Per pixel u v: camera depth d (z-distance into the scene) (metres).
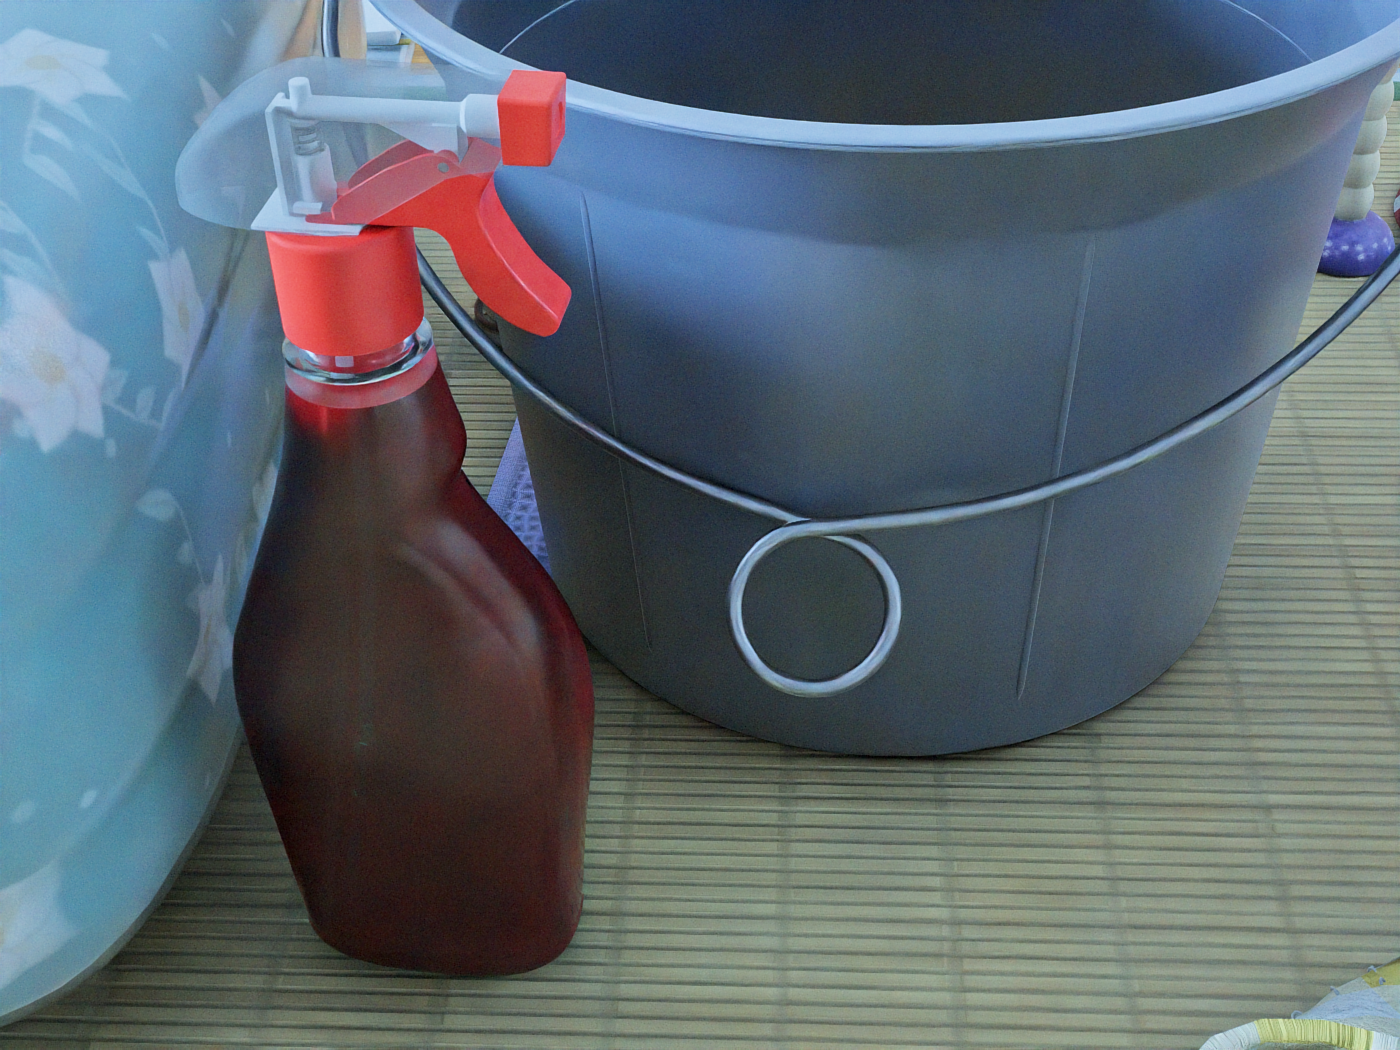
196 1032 0.535
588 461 0.577
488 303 0.422
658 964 0.549
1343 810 0.587
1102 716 0.622
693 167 0.465
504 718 0.479
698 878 0.573
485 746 0.482
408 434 0.440
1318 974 0.539
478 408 0.769
